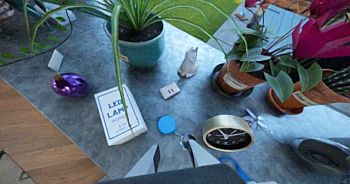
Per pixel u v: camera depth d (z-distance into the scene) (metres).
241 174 0.206
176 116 0.250
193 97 0.279
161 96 0.269
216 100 0.283
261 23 1.158
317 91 0.212
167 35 0.384
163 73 0.303
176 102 0.266
